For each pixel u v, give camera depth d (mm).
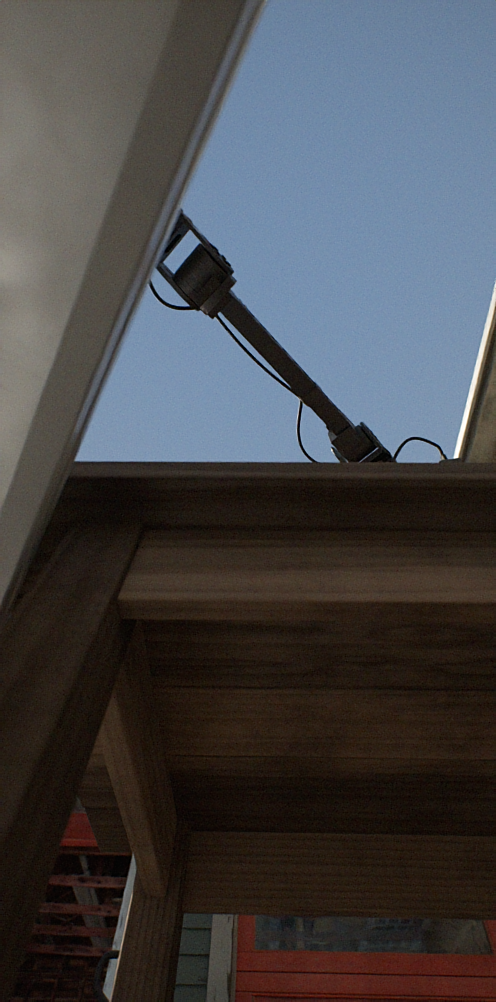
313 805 699
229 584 372
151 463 438
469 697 563
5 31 208
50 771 246
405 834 740
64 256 254
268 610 361
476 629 504
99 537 414
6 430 308
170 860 675
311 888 680
